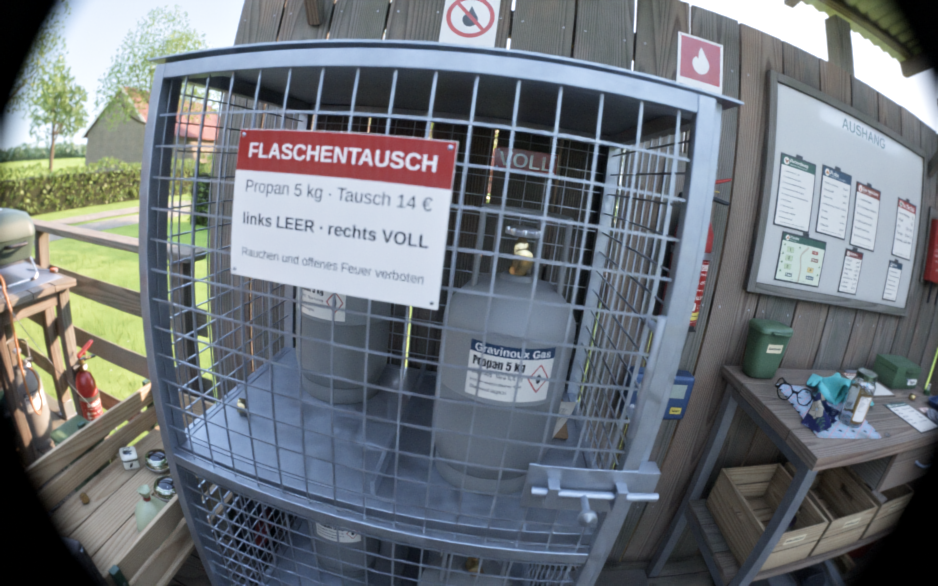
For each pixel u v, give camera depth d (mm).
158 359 633
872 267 1130
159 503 818
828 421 761
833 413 788
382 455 776
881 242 1111
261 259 564
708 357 1241
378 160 528
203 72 529
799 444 743
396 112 1130
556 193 1200
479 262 746
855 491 934
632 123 862
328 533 1088
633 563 1393
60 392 1400
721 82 1089
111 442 1009
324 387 998
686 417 1281
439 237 538
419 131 1177
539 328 693
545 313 709
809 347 1216
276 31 1140
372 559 1179
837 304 1154
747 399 1026
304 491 680
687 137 1133
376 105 1120
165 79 543
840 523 803
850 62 1073
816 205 1116
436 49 531
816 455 673
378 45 528
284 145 534
